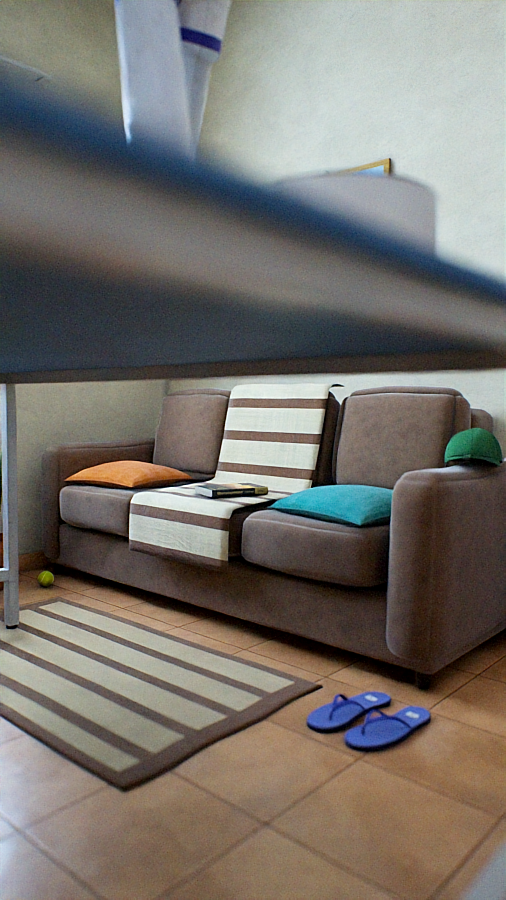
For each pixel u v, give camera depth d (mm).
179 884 1090
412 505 1794
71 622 2379
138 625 2357
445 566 1807
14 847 1177
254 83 3214
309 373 1415
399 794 1354
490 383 2518
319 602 2048
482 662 2070
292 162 3086
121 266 337
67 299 672
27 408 3115
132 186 310
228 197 344
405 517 1807
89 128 279
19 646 2137
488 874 808
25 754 1491
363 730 1573
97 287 602
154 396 3681
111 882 1093
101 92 3313
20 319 834
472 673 1982
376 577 1911
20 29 2981
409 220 1000
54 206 280
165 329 922
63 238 285
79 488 2846
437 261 527
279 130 3127
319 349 1201
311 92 2996
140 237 315
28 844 1185
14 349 1283
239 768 1444
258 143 3215
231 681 1885
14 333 997
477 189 2516
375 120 2789
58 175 280
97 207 296
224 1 1473
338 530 1960
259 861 1148
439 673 1979
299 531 2029
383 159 2752
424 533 1780
